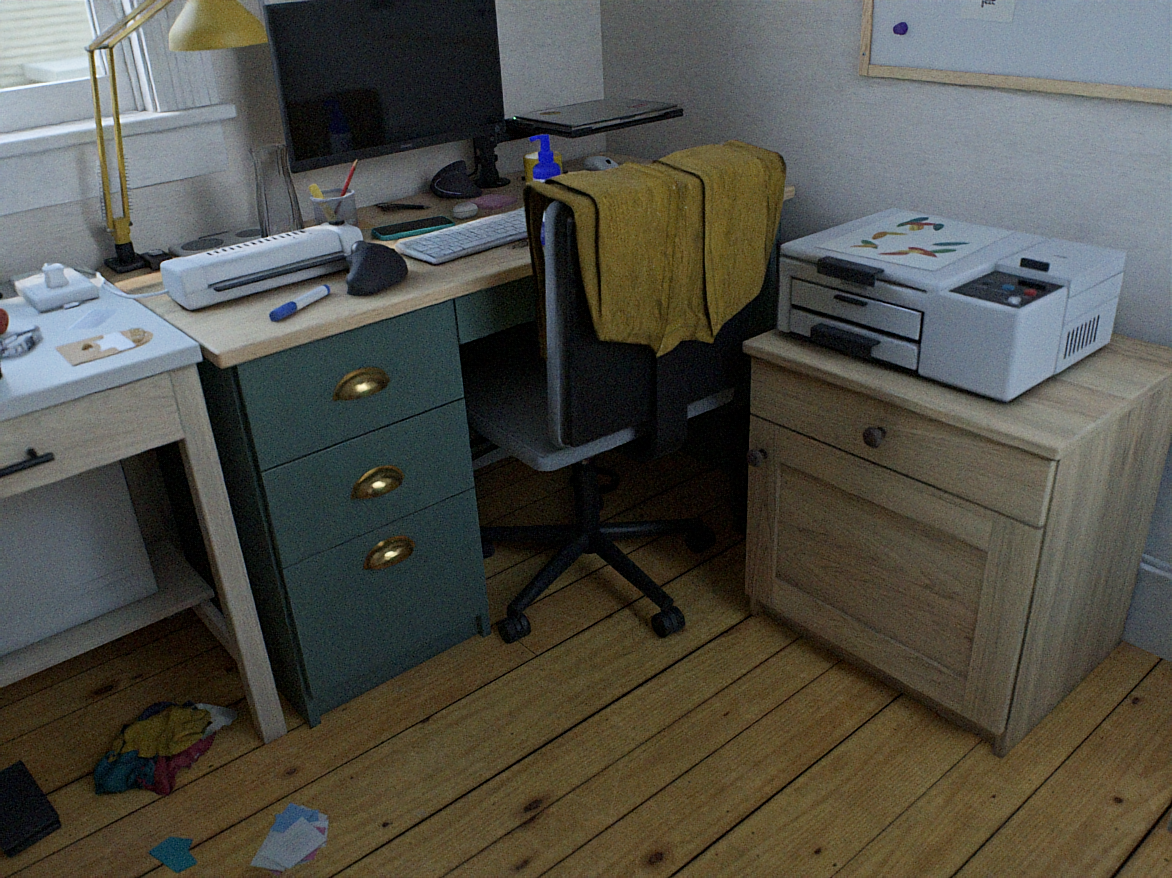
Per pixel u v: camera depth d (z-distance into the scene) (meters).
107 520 1.764
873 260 1.586
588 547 2.119
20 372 1.364
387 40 1.916
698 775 1.655
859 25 1.914
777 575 1.911
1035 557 1.455
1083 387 1.514
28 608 1.720
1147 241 1.636
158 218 1.931
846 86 1.983
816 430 1.699
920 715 1.749
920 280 1.503
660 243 1.550
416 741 1.760
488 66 2.078
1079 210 1.707
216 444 1.661
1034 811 1.545
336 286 1.675
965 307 1.457
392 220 2.049
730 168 1.584
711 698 1.819
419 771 1.695
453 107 2.057
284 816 1.614
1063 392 1.502
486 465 2.661
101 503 1.747
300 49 1.814
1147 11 1.509
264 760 1.735
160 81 1.831
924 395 1.518
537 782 1.660
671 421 1.766
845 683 1.835
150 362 1.389
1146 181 1.605
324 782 1.683
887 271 1.544
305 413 1.565
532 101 2.403
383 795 1.651
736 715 1.777
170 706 1.783
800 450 1.744
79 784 1.701
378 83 1.934
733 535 2.298
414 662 1.937
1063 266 1.517
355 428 1.634
